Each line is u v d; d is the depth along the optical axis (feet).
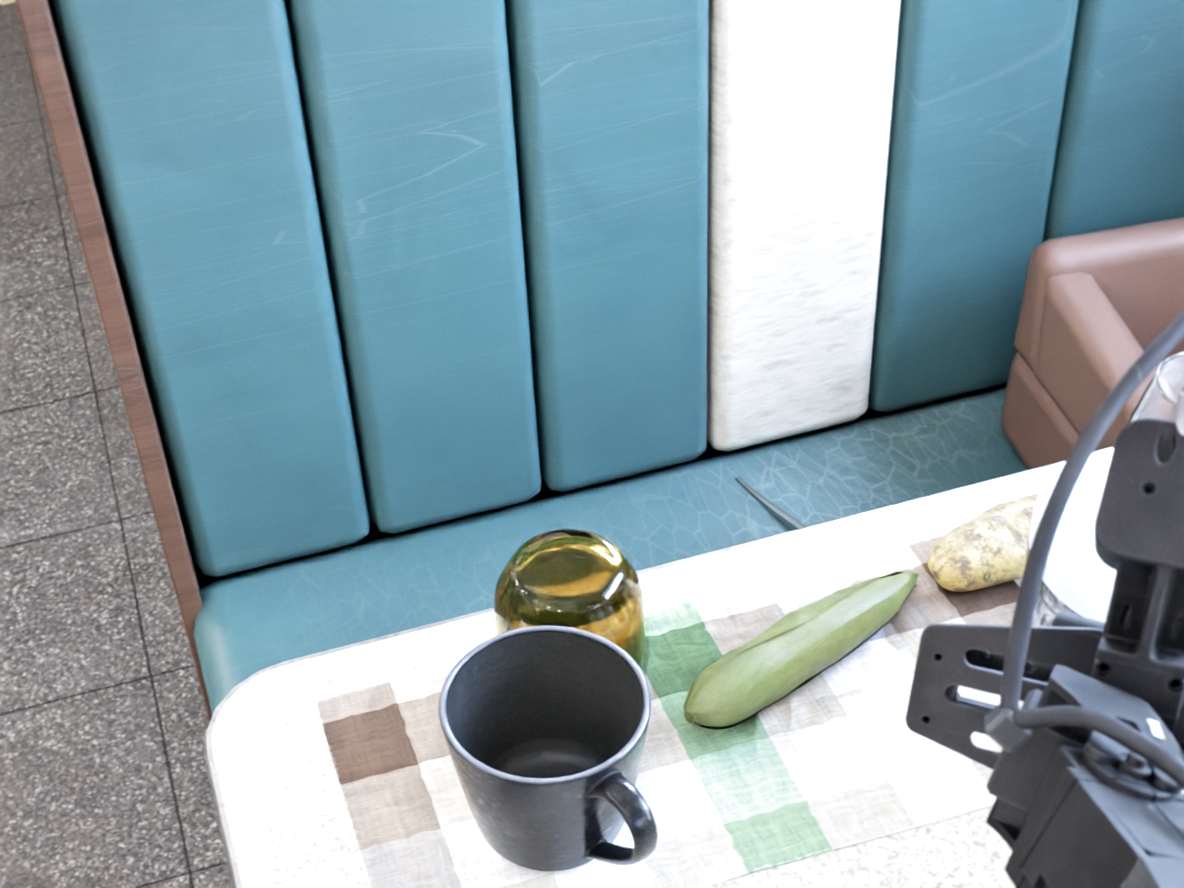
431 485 4.528
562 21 3.815
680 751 2.755
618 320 4.367
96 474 7.388
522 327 4.307
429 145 3.912
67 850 5.810
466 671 2.579
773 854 2.587
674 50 3.938
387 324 4.179
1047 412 4.415
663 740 2.775
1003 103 4.288
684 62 3.964
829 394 4.726
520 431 4.500
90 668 6.475
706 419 4.676
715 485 4.710
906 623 2.938
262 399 4.211
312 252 4.003
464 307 4.211
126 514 7.161
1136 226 4.337
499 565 4.529
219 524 4.411
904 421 4.860
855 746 2.738
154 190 3.790
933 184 4.382
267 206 3.892
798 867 2.570
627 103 3.989
